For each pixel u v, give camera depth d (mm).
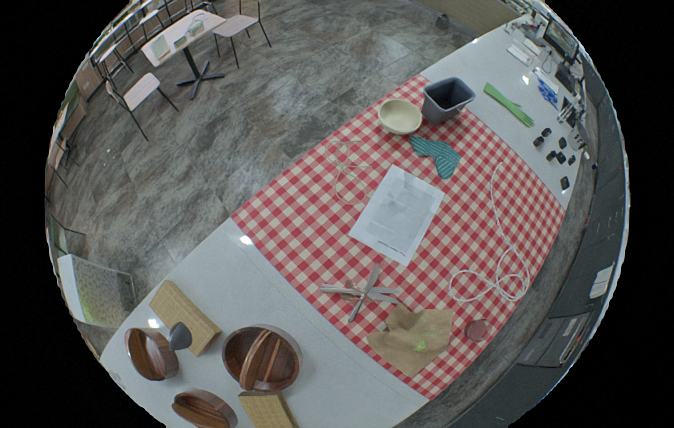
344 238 884
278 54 2533
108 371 558
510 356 1539
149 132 2213
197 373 698
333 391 705
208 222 1918
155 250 1825
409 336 717
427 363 731
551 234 885
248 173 2055
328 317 797
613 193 1406
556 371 776
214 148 2133
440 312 795
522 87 1175
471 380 1496
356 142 1004
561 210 923
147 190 2000
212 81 2414
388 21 2811
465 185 953
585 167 2174
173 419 557
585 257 1539
